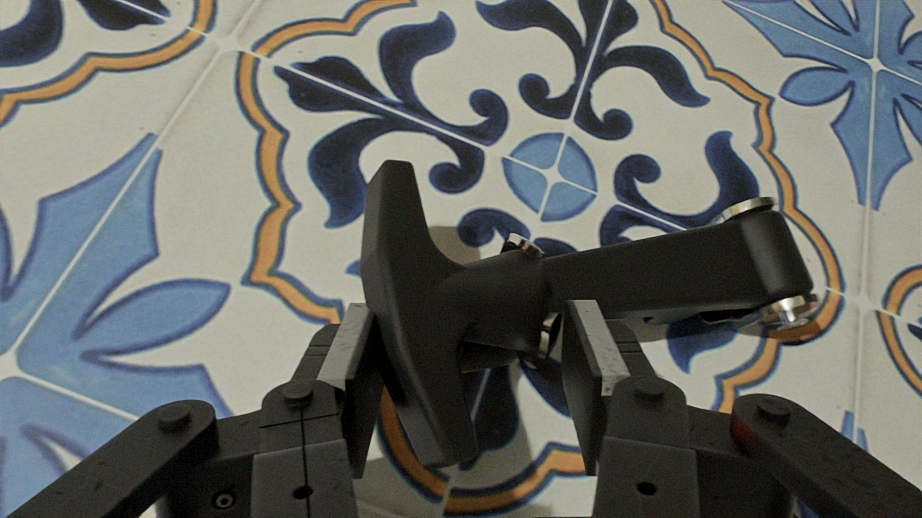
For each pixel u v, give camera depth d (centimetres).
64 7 18.6
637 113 21.3
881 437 18.3
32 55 17.7
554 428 16.5
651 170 20.4
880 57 24.9
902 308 20.3
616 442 8.4
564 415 16.7
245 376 15.5
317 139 18.5
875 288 20.4
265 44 19.4
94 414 14.5
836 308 19.7
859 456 8.8
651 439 9.3
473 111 20.0
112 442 9.3
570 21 22.4
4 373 14.5
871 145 22.9
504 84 20.7
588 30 22.4
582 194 19.5
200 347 15.5
